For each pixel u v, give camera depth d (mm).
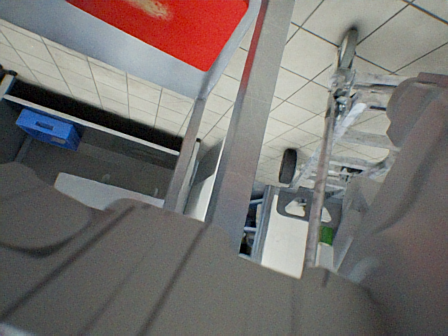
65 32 822
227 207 292
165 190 2616
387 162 1086
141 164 2586
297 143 1754
